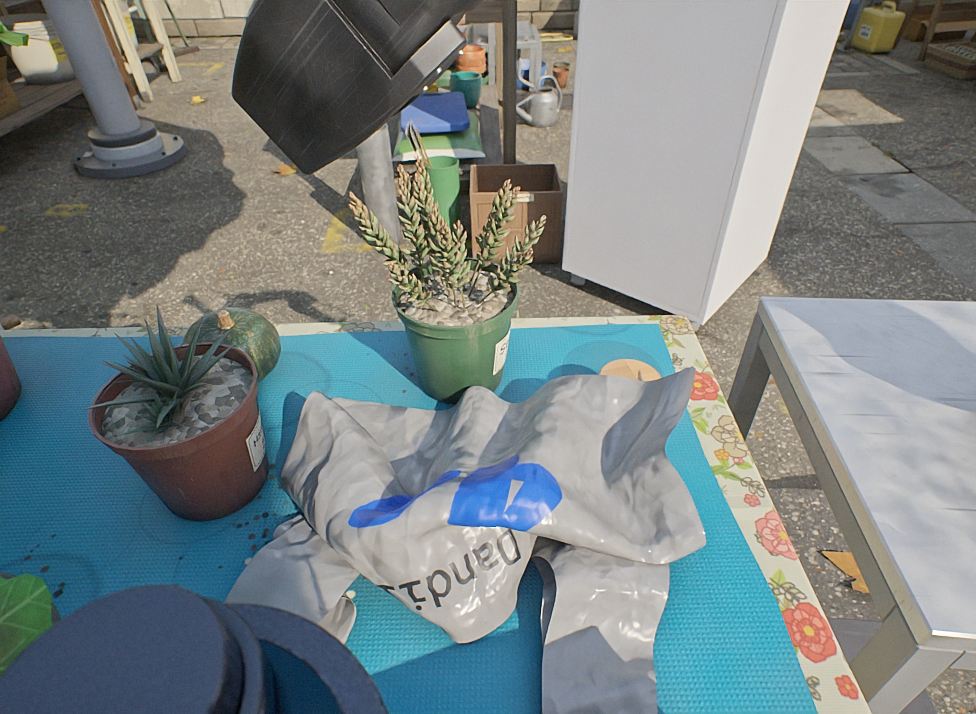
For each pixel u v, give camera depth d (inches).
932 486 15.34
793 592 12.99
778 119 56.24
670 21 51.83
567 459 13.47
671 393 14.47
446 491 11.74
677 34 51.98
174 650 4.34
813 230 86.70
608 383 15.70
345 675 5.02
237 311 18.21
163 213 95.59
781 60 50.14
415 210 14.69
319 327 20.91
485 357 16.45
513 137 80.02
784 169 65.37
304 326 20.97
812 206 92.70
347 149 13.09
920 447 16.35
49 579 13.59
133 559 13.92
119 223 93.14
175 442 12.32
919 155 107.26
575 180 66.79
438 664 11.92
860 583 44.09
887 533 14.30
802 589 13.04
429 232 15.09
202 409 13.24
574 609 11.90
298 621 5.41
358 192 100.14
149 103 141.75
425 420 17.02
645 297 68.46
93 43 99.77
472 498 11.65
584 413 14.85
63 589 13.40
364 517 11.97
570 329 20.37
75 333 20.96
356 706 4.83
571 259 73.02
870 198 94.56
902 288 74.54
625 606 12.09
